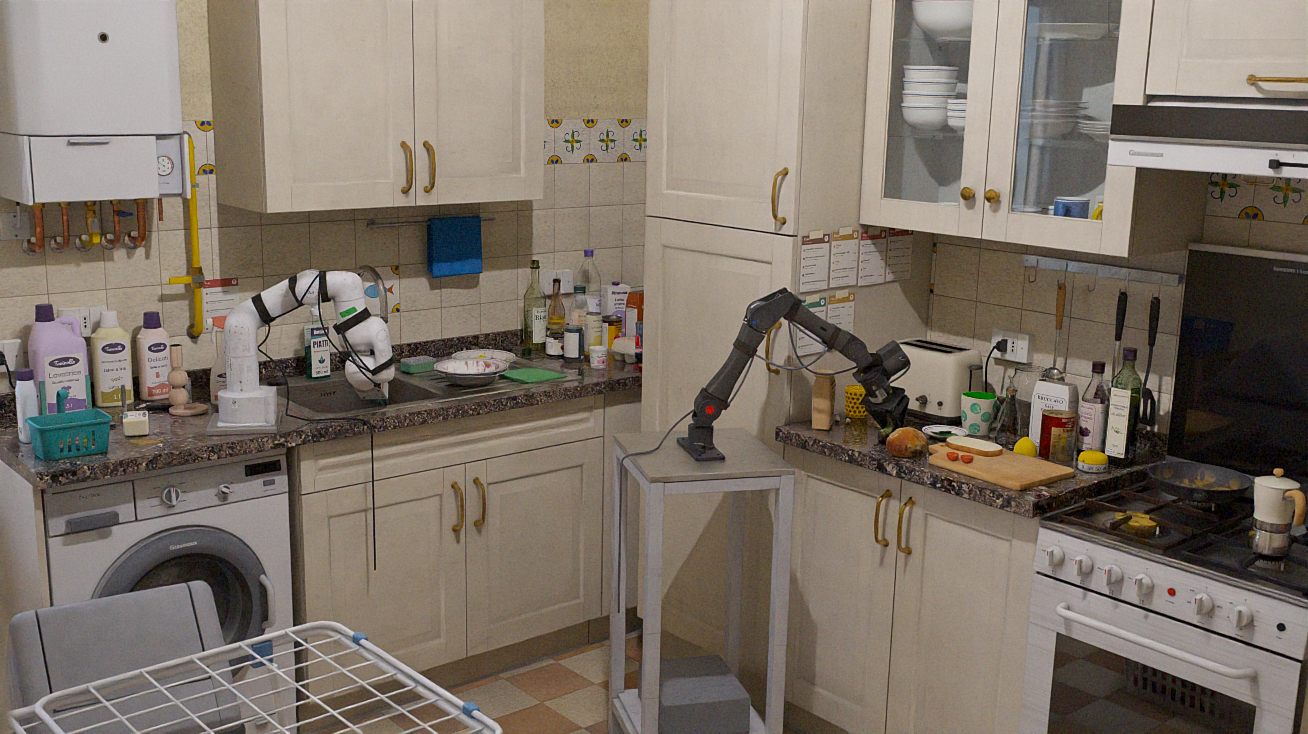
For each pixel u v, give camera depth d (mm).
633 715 3517
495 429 3831
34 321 3427
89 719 2300
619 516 3343
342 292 3356
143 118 3349
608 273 4739
